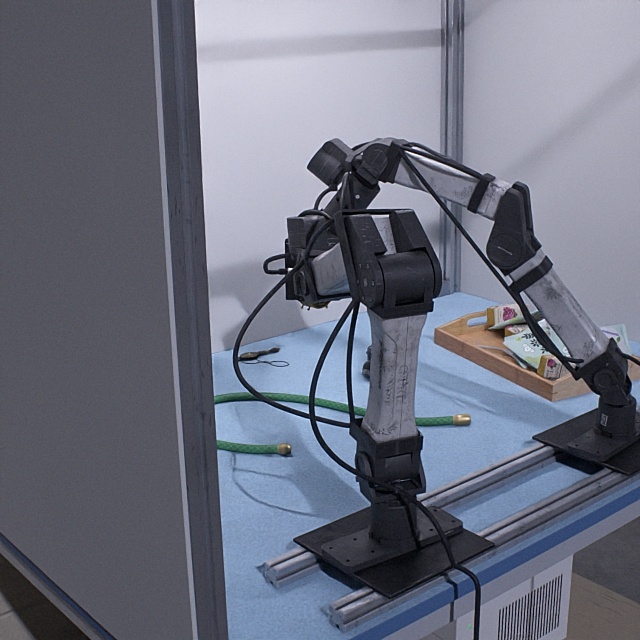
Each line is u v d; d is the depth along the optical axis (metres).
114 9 0.979
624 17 2.164
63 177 1.133
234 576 1.429
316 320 2.467
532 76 2.386
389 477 1.400
